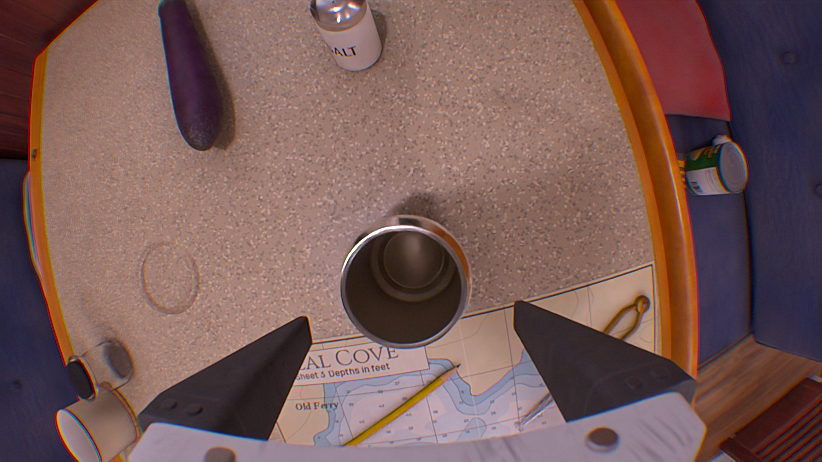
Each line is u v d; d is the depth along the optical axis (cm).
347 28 20.7
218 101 25.5
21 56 28.7
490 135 27.6
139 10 28.6
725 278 52.9
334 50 24.0
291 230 28.5
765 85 36.1
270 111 28.3
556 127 27.3
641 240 27.2
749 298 52.6
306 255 28.5
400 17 27.5
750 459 79.2
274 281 28.7
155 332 29.6
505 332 28.0
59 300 30.6
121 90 29.0
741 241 51.5
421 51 27.5
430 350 28.3
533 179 27.5
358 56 24.9
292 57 28.0
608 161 27.2
